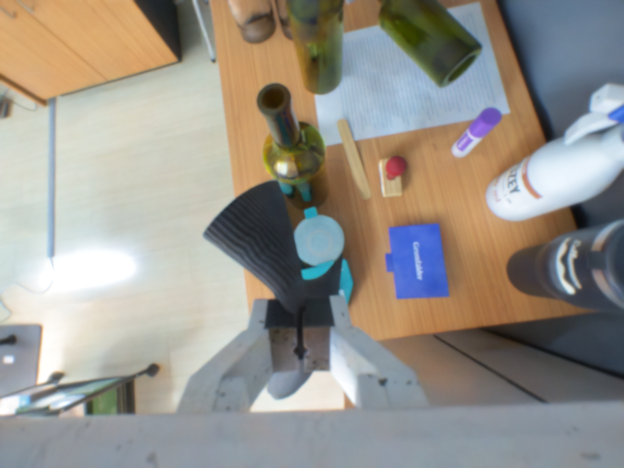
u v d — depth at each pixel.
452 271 0.428
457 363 0.541
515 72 0.462
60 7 1.131
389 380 0.064
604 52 0.351
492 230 0.428
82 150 1.579
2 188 1.629
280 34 0.549
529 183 0.335
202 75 1.529
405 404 0.059
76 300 1.428
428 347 0.677
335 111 0.502
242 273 1.308
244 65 0.550
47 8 1.127
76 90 1.639
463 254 0.429
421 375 0.510
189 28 1.596
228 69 0.555
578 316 0.466
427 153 0.463
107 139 1.563
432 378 0.488
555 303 0.399
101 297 1.408
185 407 0.061
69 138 1.608
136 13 1.200
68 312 1.424
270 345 0.086
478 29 0.483
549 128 0.453
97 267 1.440
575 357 0.488
